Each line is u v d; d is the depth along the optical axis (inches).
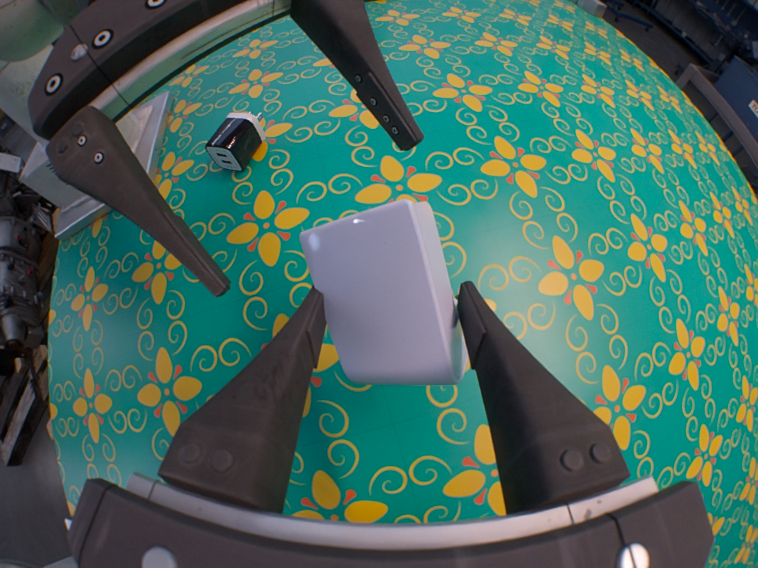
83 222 8.91
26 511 29.87
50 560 25.73
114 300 8.03
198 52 2.73
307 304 3.46
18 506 29.84
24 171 6.33
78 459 6.24
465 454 6.27
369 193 8.56
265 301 7.71
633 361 6.54
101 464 6.25
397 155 8.97
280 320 7.53
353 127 9.48
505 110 9.57
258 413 2.06
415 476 6.19
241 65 11.67
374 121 9.53
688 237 7.61
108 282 8.27
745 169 28.41
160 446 6.53
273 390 2.28
